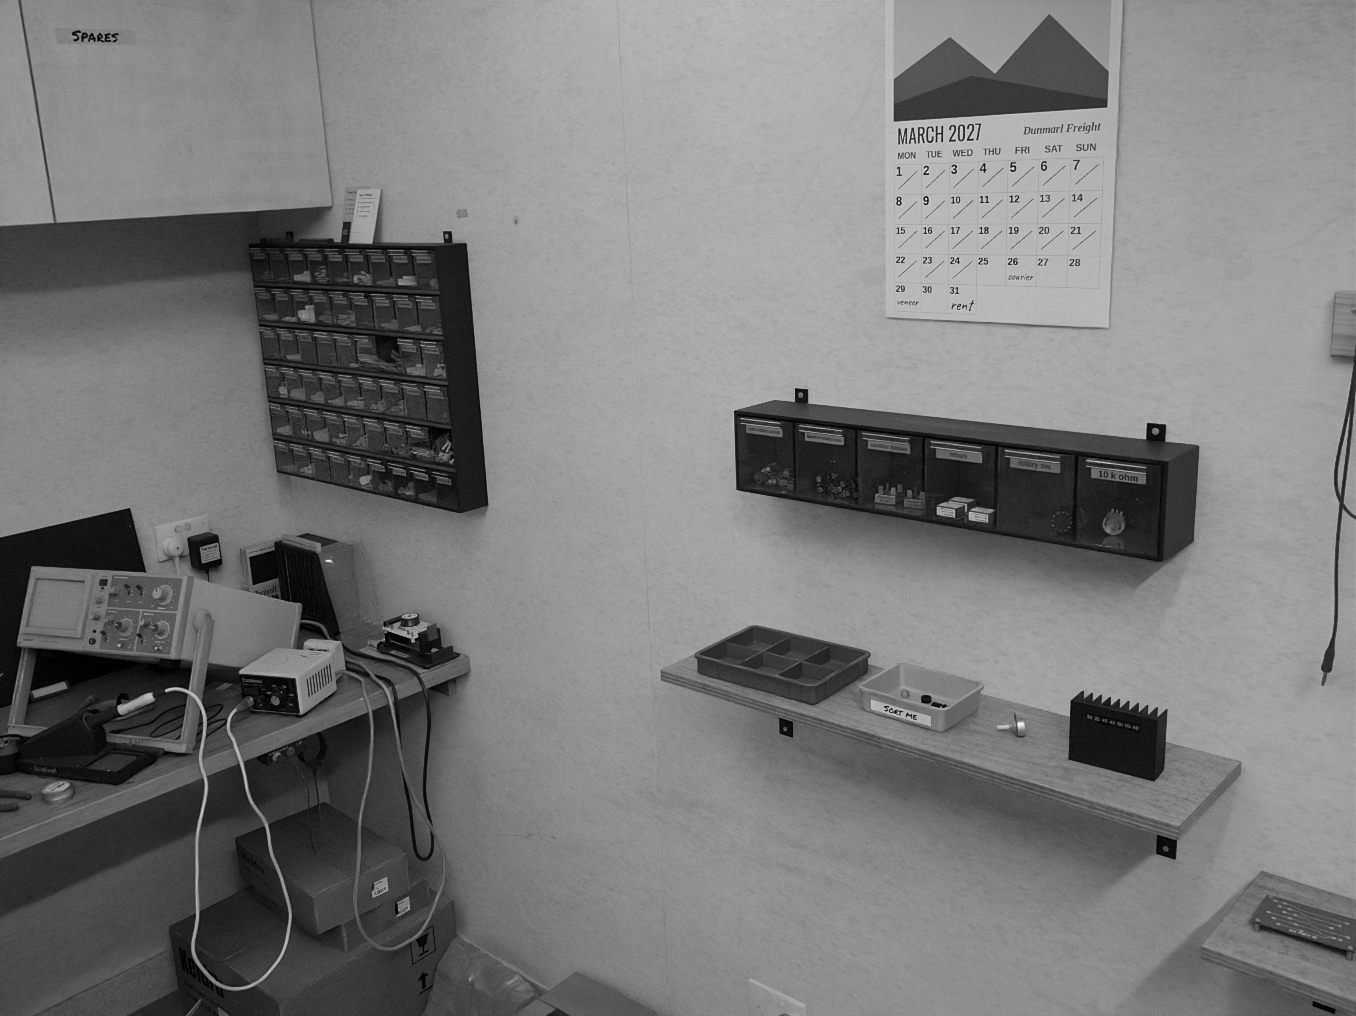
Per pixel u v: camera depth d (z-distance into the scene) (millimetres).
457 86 2131
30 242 2301
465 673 2482
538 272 2097
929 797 1797
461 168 2169
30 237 2299
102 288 2408
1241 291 1371
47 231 2320
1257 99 1319
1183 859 1559
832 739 1893
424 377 2260
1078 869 1661
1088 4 1408
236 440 2656
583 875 2371
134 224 2436
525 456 2221
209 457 2616
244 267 2616
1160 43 1371
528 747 2398
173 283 2509
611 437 2067
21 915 2456
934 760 1541
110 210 2125
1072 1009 1714
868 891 1911
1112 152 1425
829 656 1821
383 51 2239
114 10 2085
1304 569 1390
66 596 2143
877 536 1759
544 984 2524
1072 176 1461
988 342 1583
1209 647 1479
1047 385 1543
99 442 2443
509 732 2428
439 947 2611
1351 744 1397
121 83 2110
